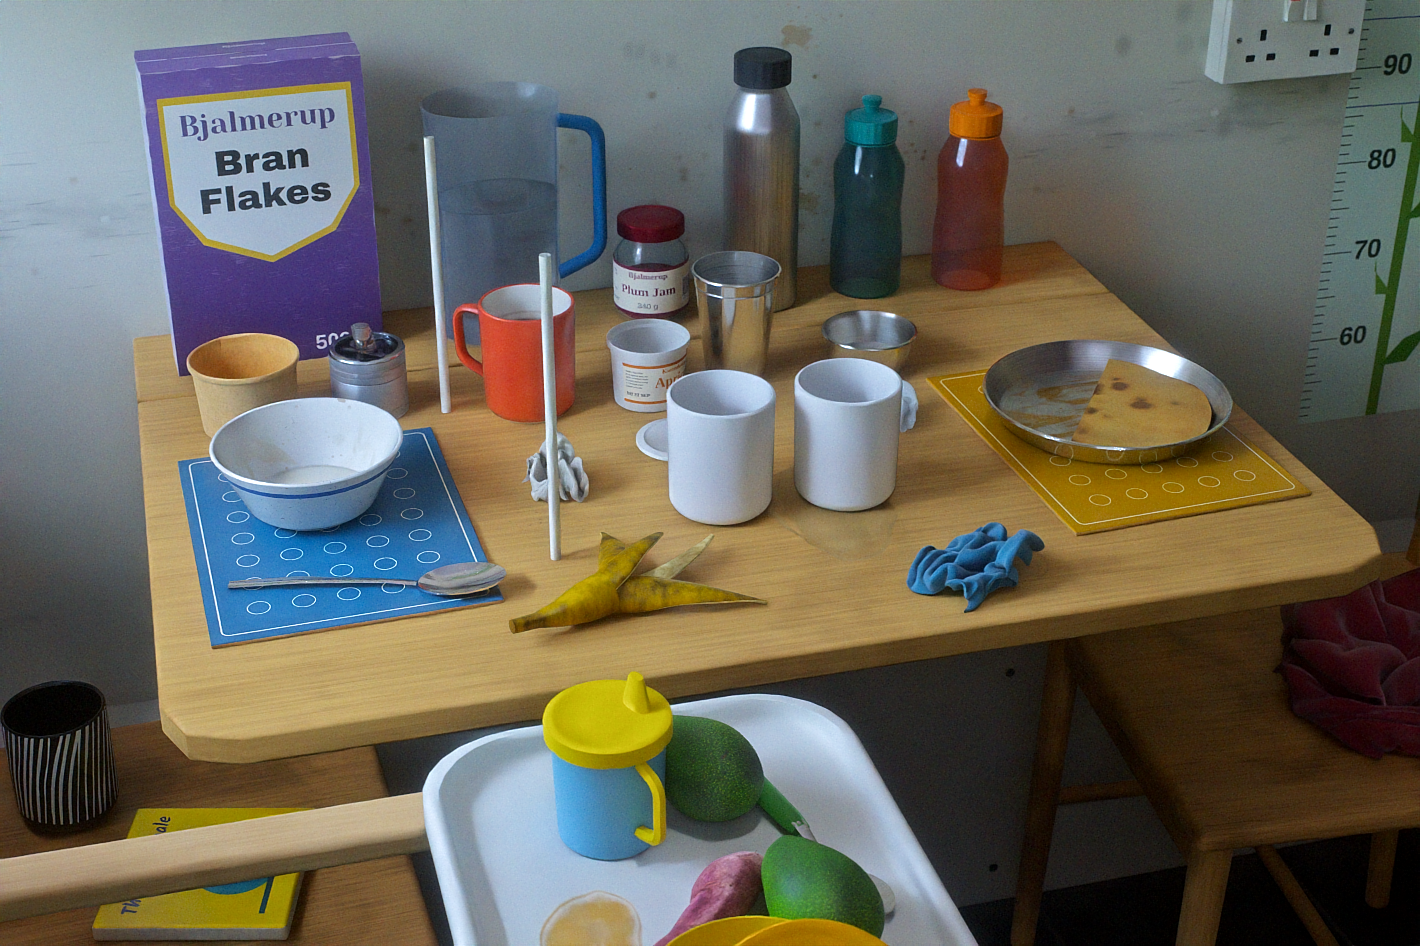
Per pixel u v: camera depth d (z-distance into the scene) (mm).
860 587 1490
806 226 1997
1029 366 1780
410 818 1242
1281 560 1524
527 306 1738
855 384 1609
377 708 1356
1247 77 2011
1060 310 1919
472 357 1752
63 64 1742
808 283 1974
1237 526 1568
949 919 1126
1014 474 1640
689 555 1506
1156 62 2015
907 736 2182
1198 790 1762
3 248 1800
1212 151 2078
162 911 1599
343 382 1698
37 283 1823
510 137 1844
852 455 1553
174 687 1377
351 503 1529
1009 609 1464
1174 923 2295
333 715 1349
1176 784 1770
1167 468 1641
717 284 1725
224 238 1747
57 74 1744
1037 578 1501
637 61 1875
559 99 1872
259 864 1214
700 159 1935
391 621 1449
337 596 1470
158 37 1752
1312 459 2296
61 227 1805
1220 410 1700
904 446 1681
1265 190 2117
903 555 1529
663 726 1171
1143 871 2368
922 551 1494
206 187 1723
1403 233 2186
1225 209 2114
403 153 1856
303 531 1550
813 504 1595
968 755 2217
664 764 1190
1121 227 2091
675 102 1903
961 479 1632
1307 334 2215
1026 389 1762
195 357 1695
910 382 1785
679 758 1201
